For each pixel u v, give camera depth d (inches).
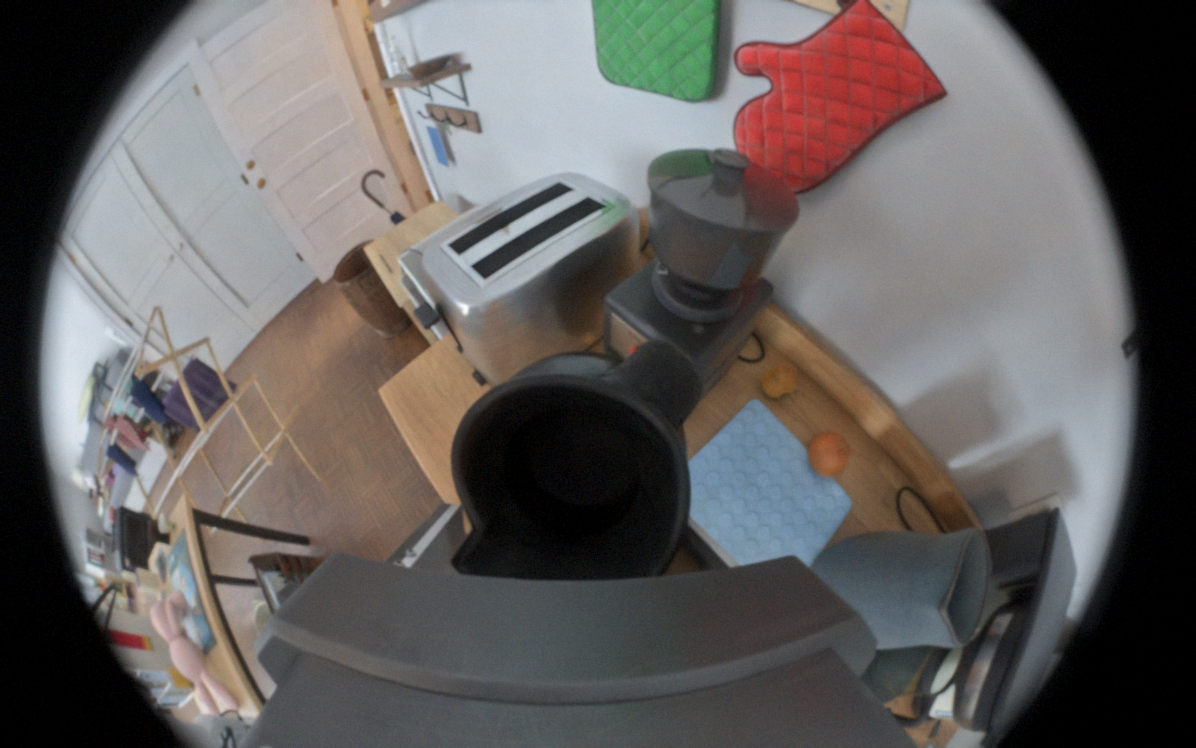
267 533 35.19
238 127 30.25
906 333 11.97
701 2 7.26
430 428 17.78
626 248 15.19
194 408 24.48
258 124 34.02
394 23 22.06
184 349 25.50
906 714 6.46
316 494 49.60
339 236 71.75
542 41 15.47
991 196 4.73
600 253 14.07
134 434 14.75
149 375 49.71
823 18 5.32
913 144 6.56
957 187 5.97
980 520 10.50
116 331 23.37
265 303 67.85
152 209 22.47
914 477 14.00
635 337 12.08
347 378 61.18
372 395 59.02
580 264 13.68
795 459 15.84
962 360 9.49
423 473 51.79
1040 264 3.76
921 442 13.85
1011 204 4.01
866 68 5.14
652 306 11.79
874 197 9.65
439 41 21.17
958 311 8.73
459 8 15.94
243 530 30.08
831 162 9.18
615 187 22.54
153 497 43.51
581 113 19.08
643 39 10.57
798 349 17.61
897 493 14.20
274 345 67.73
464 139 33.45
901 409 14.37
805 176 10.52
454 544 3.87
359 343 65.22
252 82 25.24
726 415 17.39
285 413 57.91
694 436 16.98
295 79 33.40
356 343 65.29
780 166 11.09
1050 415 4.85
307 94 38.43
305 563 40.05
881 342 13.64
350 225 72.31
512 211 15.05
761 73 8.58
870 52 4.53
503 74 20.51
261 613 31.98
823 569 11.07
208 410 37.84
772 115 9.55
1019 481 7.21
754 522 14.57
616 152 19.84
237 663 12.42
